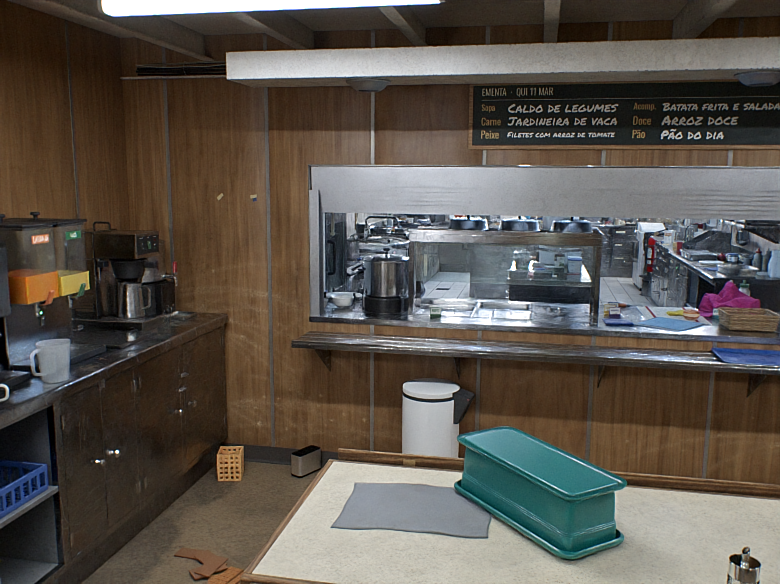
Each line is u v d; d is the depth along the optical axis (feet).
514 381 12.955
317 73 10.084
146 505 11.553
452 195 12.755
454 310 13.873
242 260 13.620
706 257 22.986
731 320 12.479
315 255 13.332
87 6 9.728
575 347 12.398
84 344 10.731
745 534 6.365
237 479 13.324
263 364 13.876
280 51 10.138
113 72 13.233
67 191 12.085
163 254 13.224
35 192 11.320
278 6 7.859
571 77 9.898
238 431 14.213
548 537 6.080
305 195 13.173
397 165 12.765
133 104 13.554
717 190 11.855
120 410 10.424
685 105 11.615
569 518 5.903
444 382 12.734
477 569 5.765
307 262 13.371
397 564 5.830
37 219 10.269
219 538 11.206
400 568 5.771
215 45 13.058
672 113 11.672
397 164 12.749
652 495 7.134
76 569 9.821
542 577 5.656
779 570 5.784
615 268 40.804
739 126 11.507
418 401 12.218
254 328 13.793
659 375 12.433
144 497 11.167
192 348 12.535
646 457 12.703
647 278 34.468
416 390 12.292
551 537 6.048
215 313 13.737
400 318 13.368
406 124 12.605
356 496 7.049
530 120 12.125
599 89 11.833
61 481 9.172
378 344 12.280
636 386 12.541
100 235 11.827
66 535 9.315
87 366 9.882
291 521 6.541
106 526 10.192
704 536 6.324
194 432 12.739
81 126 12.380
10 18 10.646
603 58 9.317
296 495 12.733
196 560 10.561
